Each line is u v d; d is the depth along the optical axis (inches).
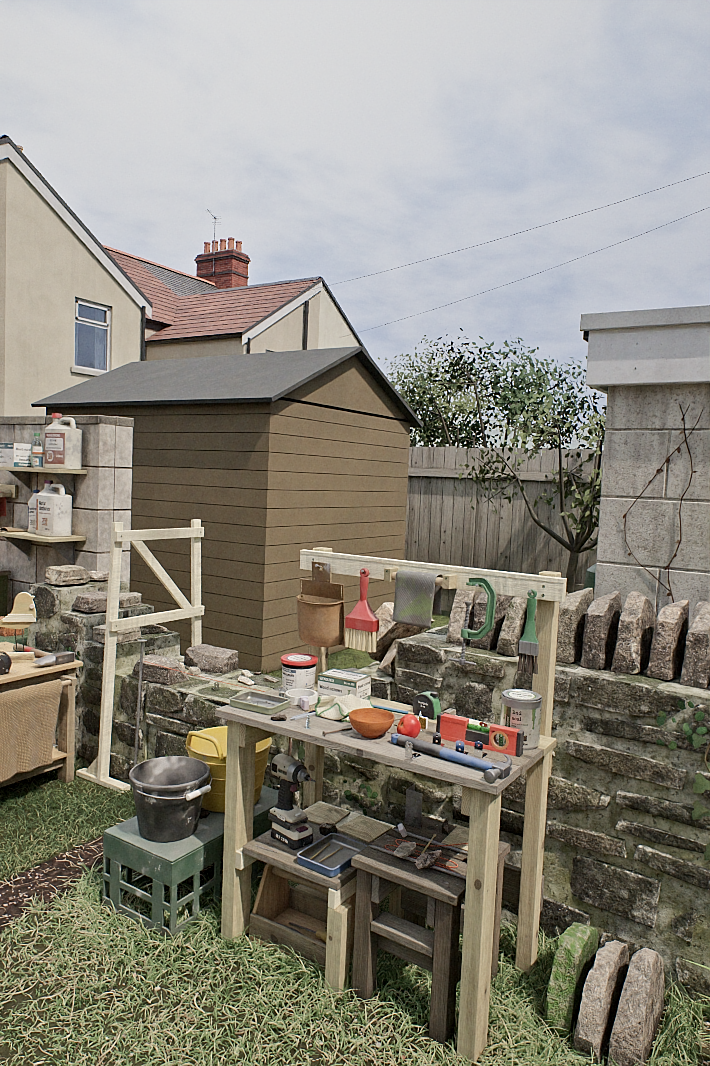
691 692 79.03
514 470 279.26
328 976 76.99
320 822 88.51
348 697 82.85
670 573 95.43
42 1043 68.44
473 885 67.69
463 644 80.80
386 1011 73.05
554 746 77.85
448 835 80.05
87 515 154.42
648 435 96.28
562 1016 71.87
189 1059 67.11
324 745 75.19
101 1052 67.57
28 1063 66.34
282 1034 70.10
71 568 141.07
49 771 129.61
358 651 229.84
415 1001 74.50
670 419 94.75
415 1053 68.78
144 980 77.15
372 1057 67.89
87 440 153.53
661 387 95.18
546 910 86.49
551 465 271.55
